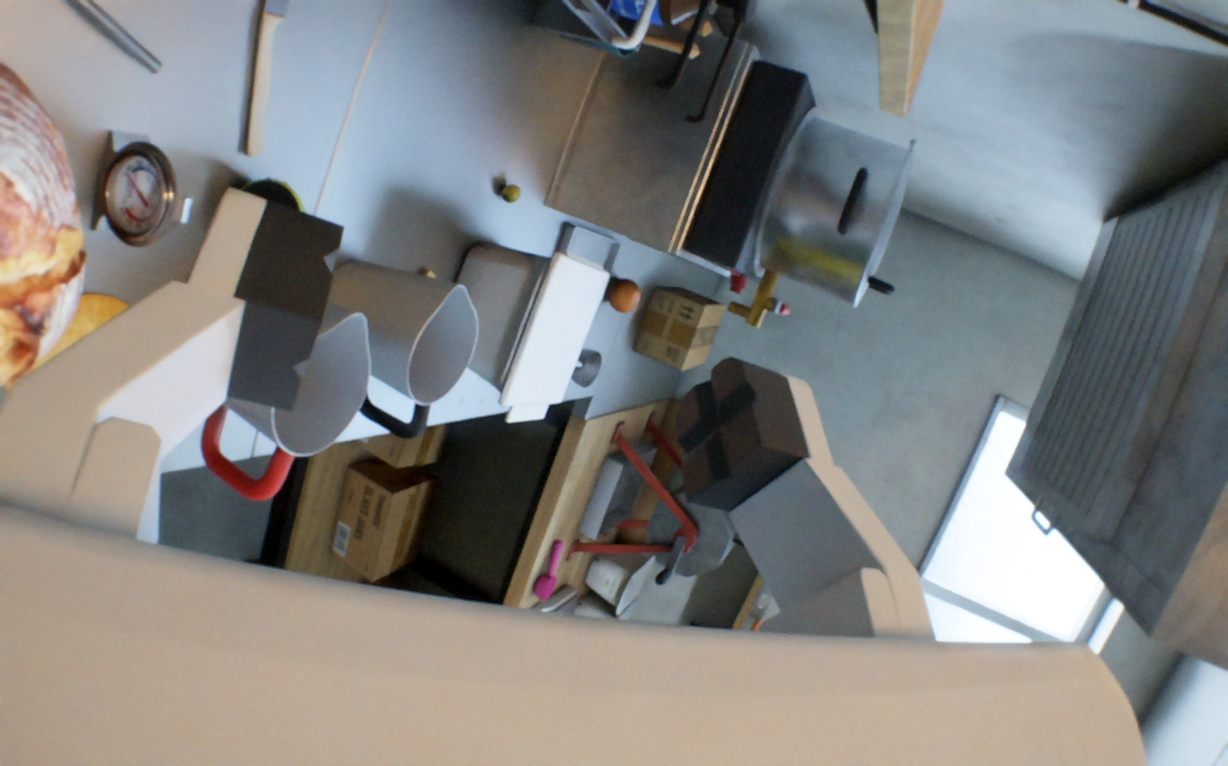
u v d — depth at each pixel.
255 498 0.515
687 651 0.061
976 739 0.073
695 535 1.689
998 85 0.824
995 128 0.978
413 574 2.489
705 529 1.699
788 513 0.104
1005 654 0.087
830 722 0.063
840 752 0.062
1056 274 1.757
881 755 0.064
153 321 0.058
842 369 1.969
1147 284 0.770
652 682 0.056
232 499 1.845
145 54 0.382
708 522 1.696
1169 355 0.629
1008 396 1.818
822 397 1.991
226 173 0.500
